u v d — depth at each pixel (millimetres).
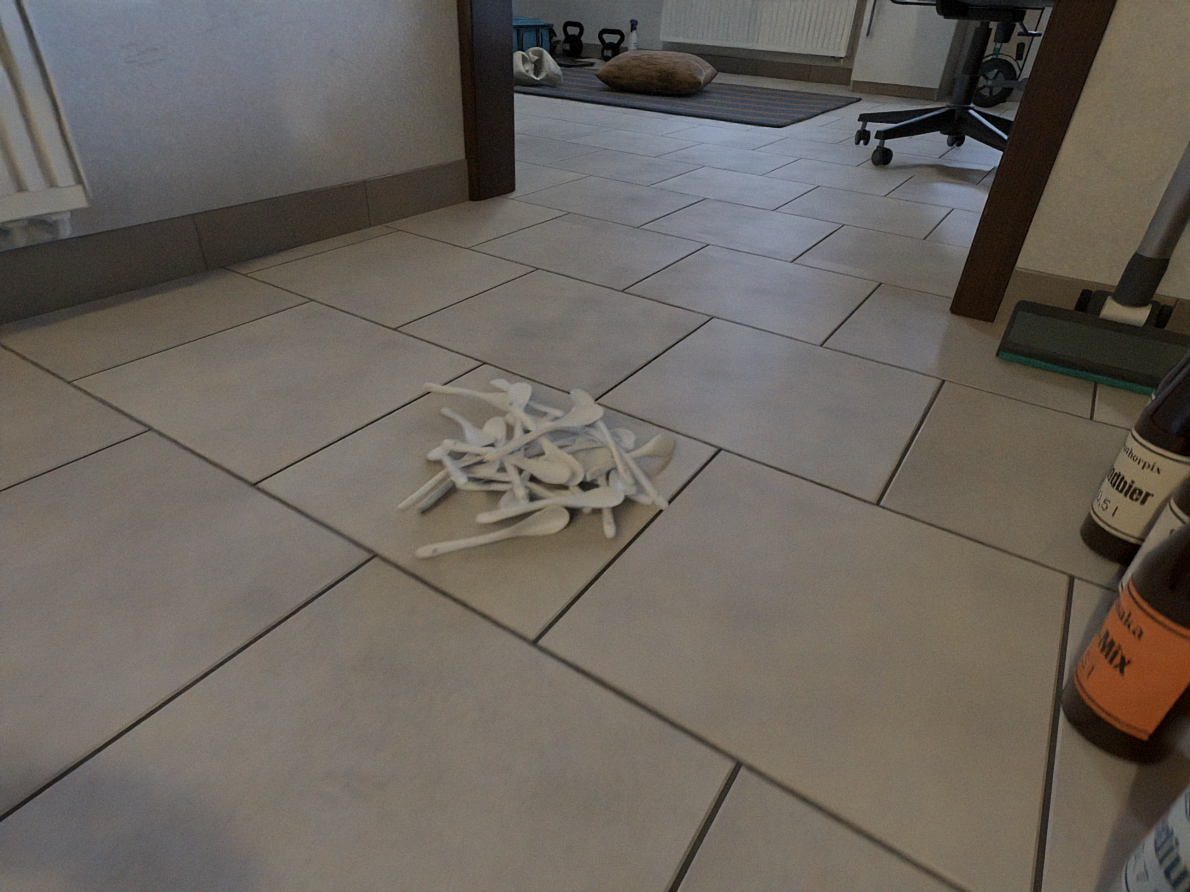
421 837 419
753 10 4211
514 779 451
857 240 1509
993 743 491
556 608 576
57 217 922
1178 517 526
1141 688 453
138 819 421
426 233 1408
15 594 563
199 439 758
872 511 707
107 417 785
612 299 1157
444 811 432
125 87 1004
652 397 884
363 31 1281
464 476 640
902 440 825
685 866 414
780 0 4118
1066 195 1034
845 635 567
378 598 576
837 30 4025
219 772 447
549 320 1072
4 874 394
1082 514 720
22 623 540
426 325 1035
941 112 2228
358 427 794
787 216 1649
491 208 1587
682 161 2129
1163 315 968
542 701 501
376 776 449
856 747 483
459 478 637
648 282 1233
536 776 454
